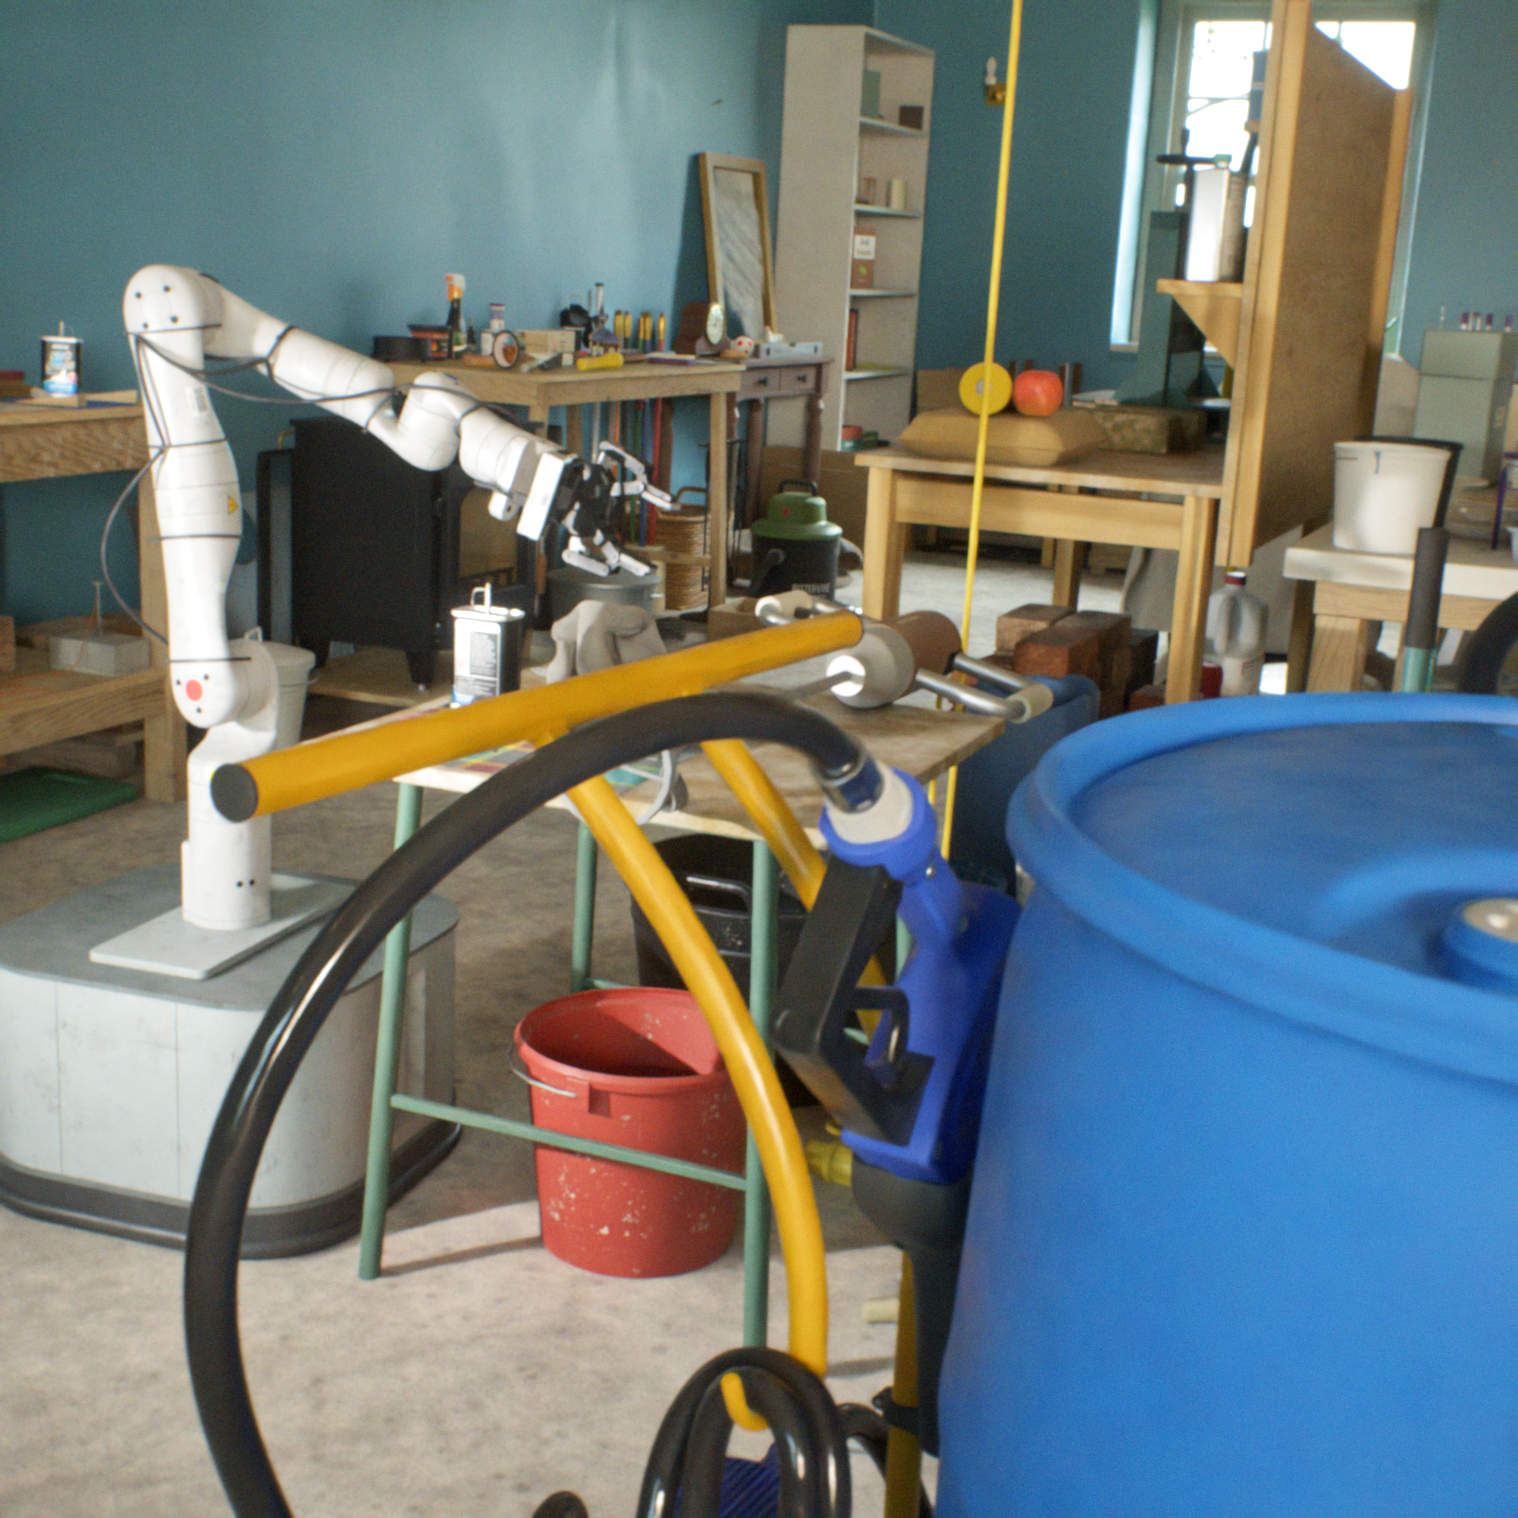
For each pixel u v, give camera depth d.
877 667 2.341
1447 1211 0.578
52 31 4.270
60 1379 2.016
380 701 4.621
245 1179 0.657
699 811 1.909
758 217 7.483
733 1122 2.265
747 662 1.081
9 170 4.216
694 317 6.921
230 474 2.311
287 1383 2.030
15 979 2.279
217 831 2.373
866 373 8.017
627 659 2.414
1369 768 0.807
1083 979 0.705
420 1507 1.842
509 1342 2.128
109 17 4.414
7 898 3.448
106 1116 2.276
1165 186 8.335
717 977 0.908
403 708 5.021
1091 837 0.754
